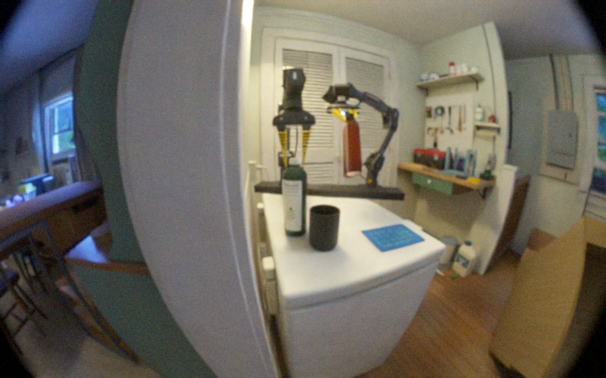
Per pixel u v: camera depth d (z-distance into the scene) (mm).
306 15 1229
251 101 1342
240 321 241
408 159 1828
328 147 1594
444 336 688
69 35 483
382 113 852
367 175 901
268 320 947
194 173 180
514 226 1151
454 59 1205
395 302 429
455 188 1161
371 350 501
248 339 257
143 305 295
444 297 1002
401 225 587
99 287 254
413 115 1728
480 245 1147
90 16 482
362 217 679
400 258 414
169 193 177
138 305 292
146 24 121
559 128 587
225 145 188
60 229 322
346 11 1196
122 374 356
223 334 242
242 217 210
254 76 1299
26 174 673
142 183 166
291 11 1210
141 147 158
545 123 777
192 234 194
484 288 926
